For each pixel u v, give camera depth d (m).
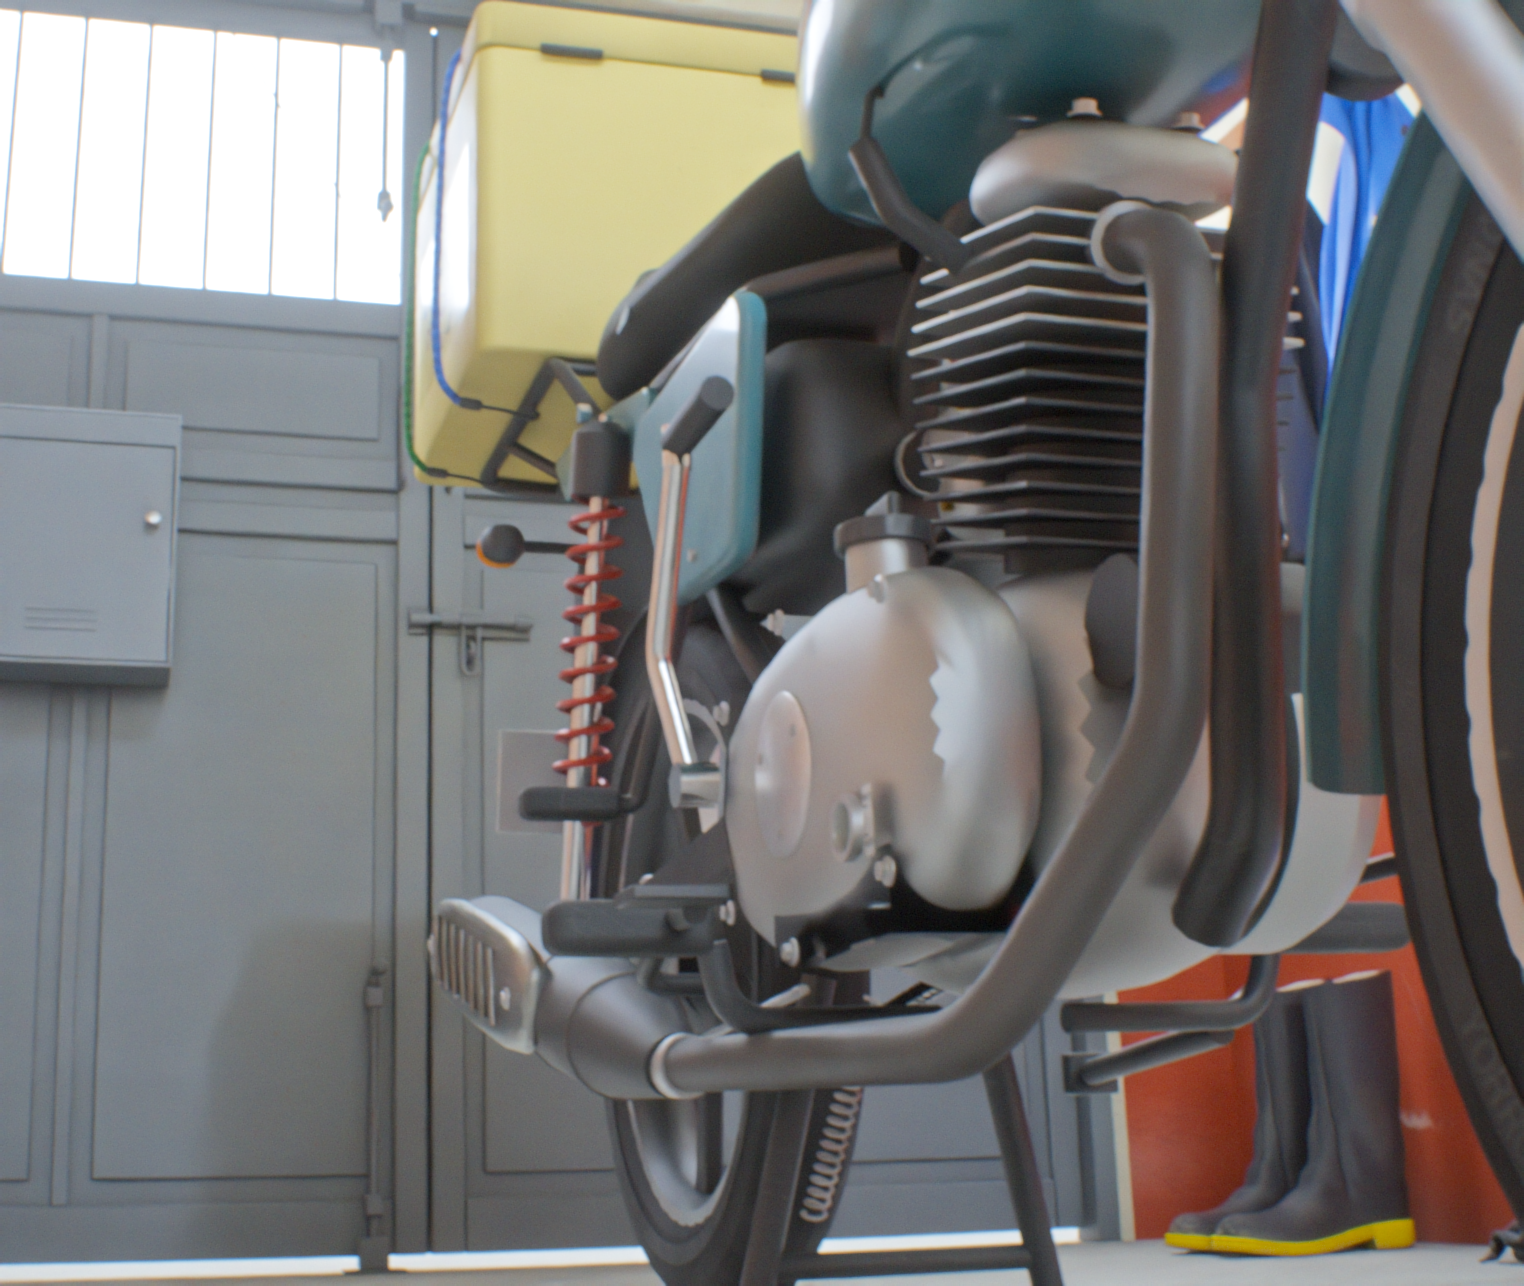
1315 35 0.871
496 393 1.904
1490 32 0.619
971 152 1.133
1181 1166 3.140
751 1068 1.068
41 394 3.079
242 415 3.155
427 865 3.036
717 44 1.940
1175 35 1.028
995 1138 3.160
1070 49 1.030
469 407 1.879
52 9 3.260
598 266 1.844
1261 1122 2.778
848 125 1.157
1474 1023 0.681
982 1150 3.149
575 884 1.599
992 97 1.072
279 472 3.138
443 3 3.393
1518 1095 0.660
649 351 1.631
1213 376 0.872
